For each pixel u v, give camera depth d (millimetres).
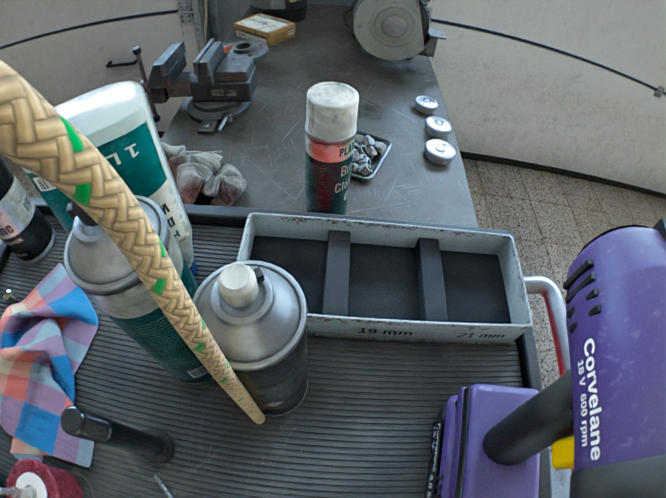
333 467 291
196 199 633
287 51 984
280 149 717
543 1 1199
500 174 1992
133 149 224
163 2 1340
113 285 167
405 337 351
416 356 355
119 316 192
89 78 1656
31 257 381
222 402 319
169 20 1421
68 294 366
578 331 137
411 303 376
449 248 413
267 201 636
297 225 398
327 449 300
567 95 1571
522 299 347
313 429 310
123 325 205
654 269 112
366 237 407
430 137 767
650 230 126
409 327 330
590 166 1933
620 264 125
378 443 305
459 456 237
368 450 300
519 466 218
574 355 138
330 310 344
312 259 402
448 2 1300
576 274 148
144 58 1585
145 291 184
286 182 664
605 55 1327
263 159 698
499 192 1903
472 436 235
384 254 410
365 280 390
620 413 98
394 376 343
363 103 829
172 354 251
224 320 174
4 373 269
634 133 1656
